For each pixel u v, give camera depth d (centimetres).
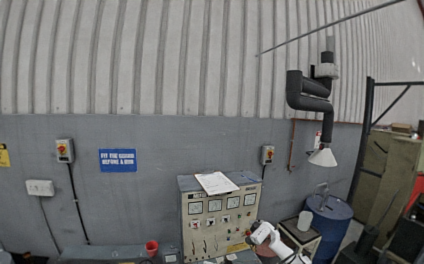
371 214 129.8
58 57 88.3
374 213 126.8
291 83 107.2
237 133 139.0
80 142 100.2
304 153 170.3
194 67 122.5
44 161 91.5
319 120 166.0
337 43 172.7
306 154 171.8
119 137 109.4
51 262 97.2
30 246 89.3
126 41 103.4
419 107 387.3
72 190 101.3
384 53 227.8
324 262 138.1
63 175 97.8
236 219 109.7
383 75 232.6
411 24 304.9
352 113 200.7
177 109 125.8
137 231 122.7
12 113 80.5
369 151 216.8
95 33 97.6
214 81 129.2
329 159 134.1
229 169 141.7
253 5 129.7
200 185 101.2
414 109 354.5
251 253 116.1
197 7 115.3
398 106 283.0
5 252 60.1
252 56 136.6
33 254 90.4
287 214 178.3
